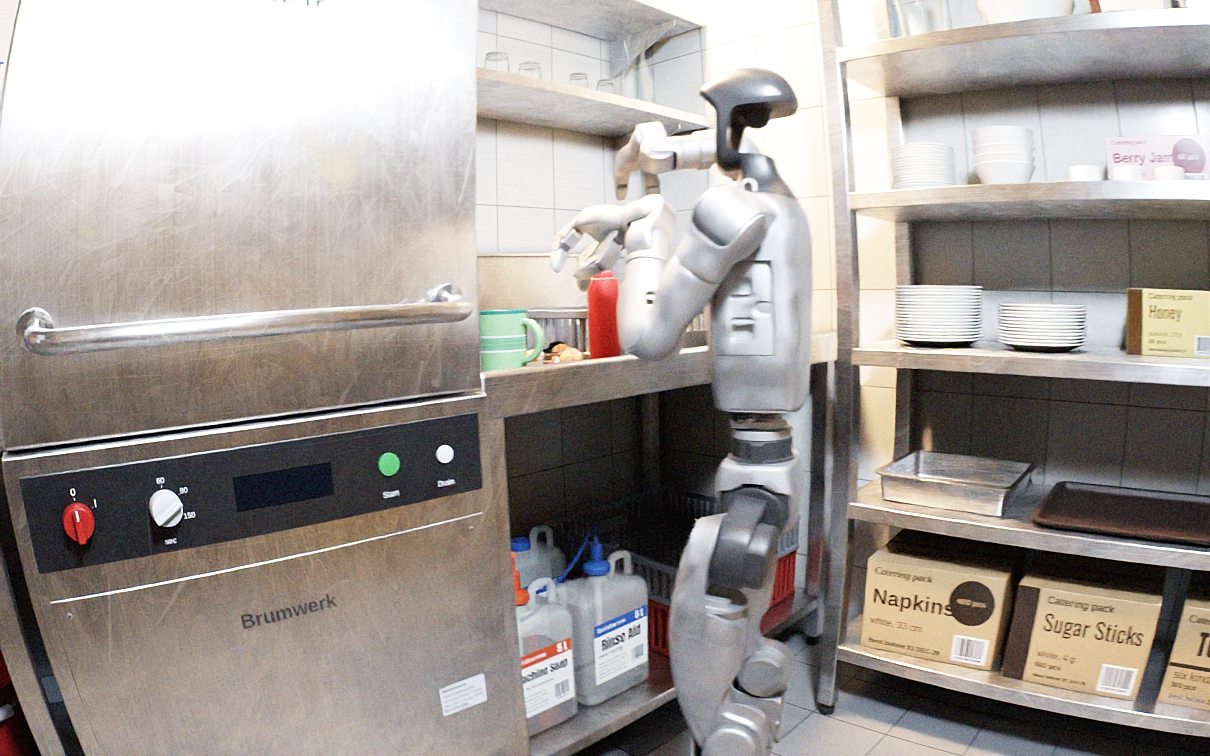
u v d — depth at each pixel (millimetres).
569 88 1656
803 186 1858
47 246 572
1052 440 1431
